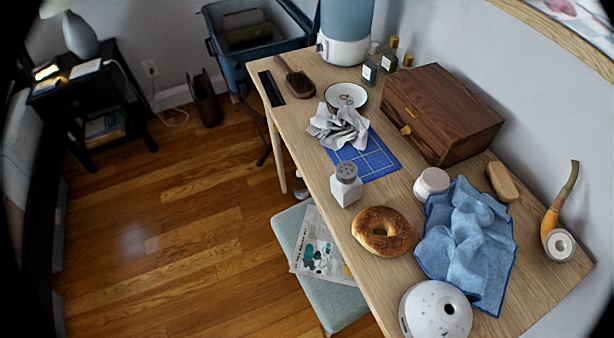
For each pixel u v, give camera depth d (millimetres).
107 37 1372
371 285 455
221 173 1515
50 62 1125
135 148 1631
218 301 1113
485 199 538
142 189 1449
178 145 1643
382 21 879
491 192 564
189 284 1152
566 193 464
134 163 1559
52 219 1097
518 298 433
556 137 494
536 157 549
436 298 379
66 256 1201
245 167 1540
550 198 545
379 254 472
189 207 1385
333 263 771
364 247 495
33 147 1155
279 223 848
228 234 1297
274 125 771
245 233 1301
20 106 1120
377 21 903
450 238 486
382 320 421
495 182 547
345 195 504
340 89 756
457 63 665
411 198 557
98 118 1475
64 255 1204
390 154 624
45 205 1077
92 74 1142
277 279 1172
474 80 636
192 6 1467
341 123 647
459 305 370
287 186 1462
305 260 777
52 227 1078
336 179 494
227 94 1935
